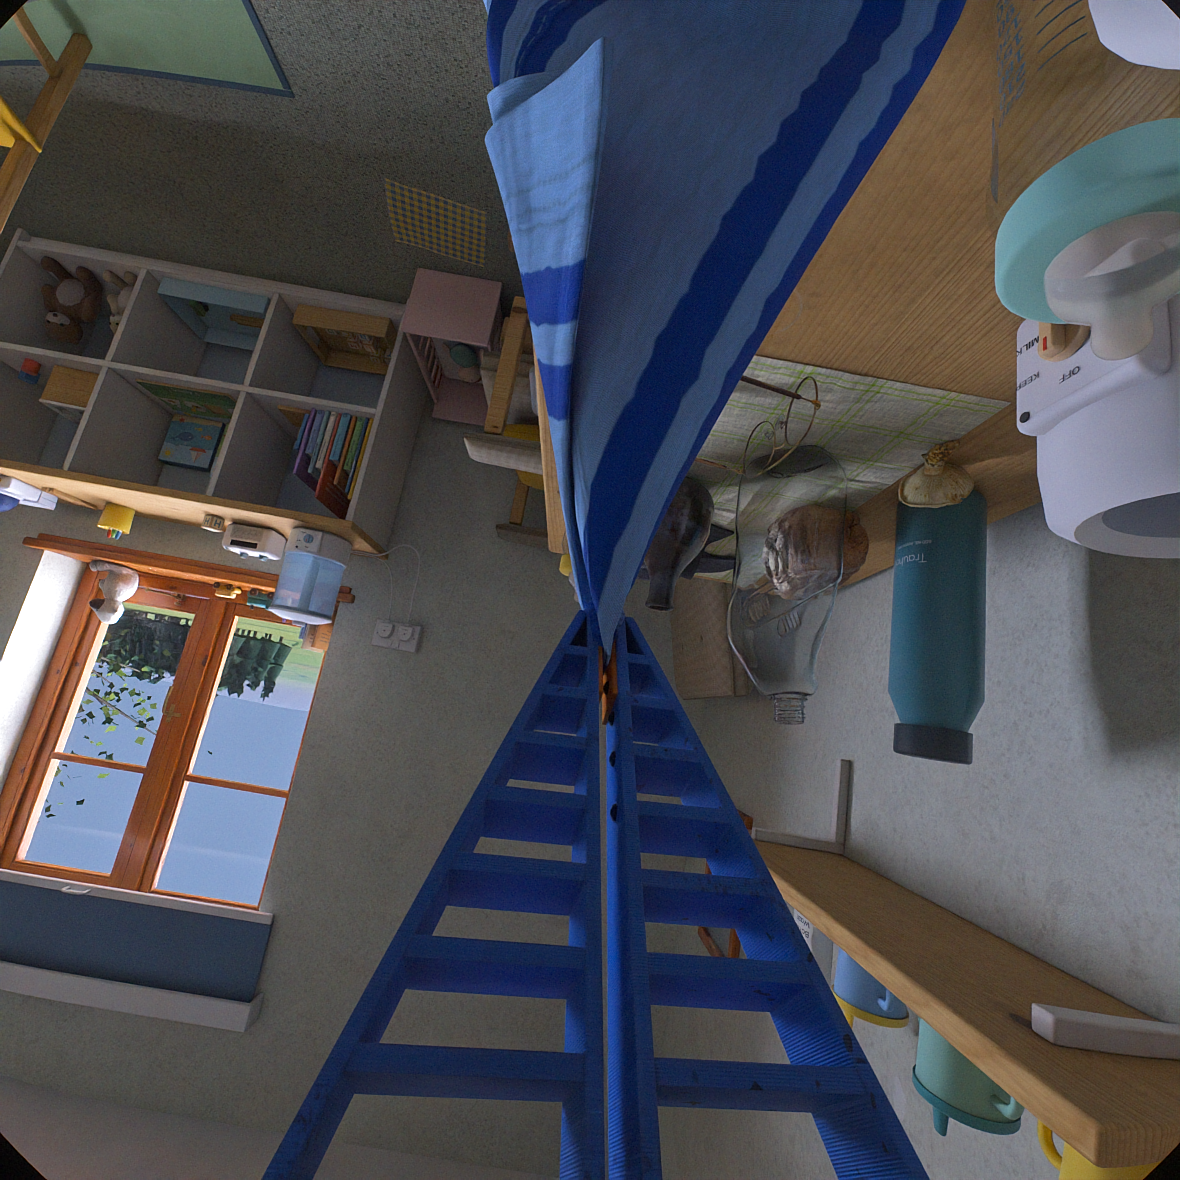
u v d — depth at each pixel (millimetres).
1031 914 530
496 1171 1578
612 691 115
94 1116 1514
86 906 1642
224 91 1210
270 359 1760
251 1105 1591
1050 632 563
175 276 1753
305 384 1984
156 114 1290
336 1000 1656
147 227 1651
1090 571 530
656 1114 66
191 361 1983
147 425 1842
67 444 1937
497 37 151
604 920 1738
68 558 1979
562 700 112
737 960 80
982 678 529
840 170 141
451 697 1857
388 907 1715
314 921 1696
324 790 1776
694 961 79
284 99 1204
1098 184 155
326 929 1693
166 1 1049
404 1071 65
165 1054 1606
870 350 399
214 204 1522
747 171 136
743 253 132
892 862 748
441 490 2005
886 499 621
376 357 1922
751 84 148
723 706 1669
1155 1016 413
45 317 1862
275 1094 1600
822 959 694
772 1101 76
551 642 1912
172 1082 1593
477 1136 1603
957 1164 564
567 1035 81
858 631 947
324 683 1845
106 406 1682
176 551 1911
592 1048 69
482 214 1405
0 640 1821
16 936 1617
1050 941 507
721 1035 1237
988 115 246
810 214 139
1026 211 173
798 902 593
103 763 1931
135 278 1776
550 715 115
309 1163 64
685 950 1616
